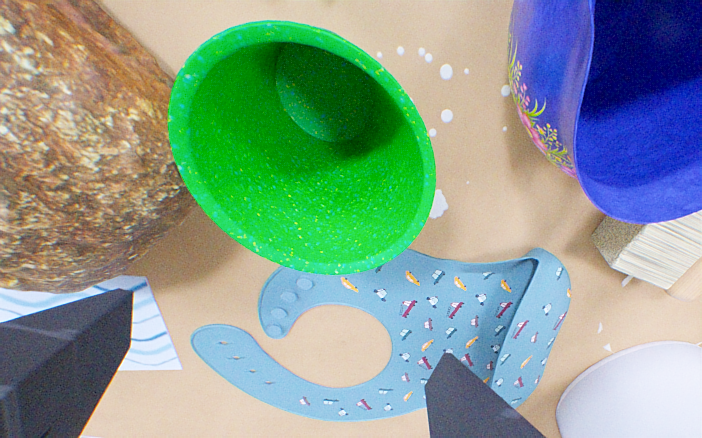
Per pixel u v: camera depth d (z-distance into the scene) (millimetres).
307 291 303
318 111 220
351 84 214
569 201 296
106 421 360
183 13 192
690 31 206
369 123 227
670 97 216
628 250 283
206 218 255
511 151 262
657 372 404
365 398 406
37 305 274
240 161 169
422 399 426
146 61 187
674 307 405
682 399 378
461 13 210
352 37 208
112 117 165
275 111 206
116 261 209
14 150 151
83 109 158
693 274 306
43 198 164
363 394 401
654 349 427
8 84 145
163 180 184
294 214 185
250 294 298
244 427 402
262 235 166
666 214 176
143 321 296
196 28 196
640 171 205
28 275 192
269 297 301
